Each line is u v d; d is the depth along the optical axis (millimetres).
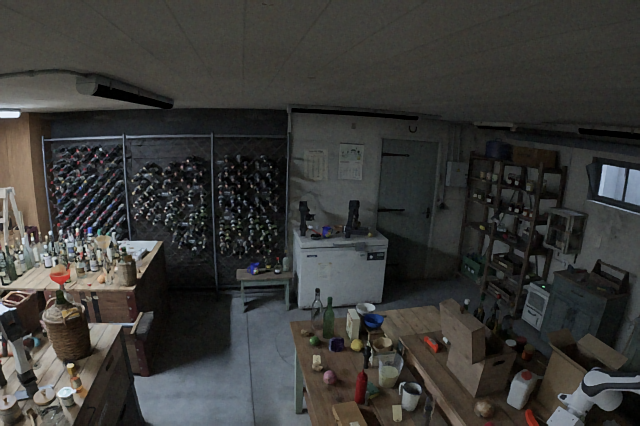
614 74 666
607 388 890
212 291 4471
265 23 608
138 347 2676
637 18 345
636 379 819
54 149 3395
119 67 1012
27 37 549
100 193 3622
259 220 4328
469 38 612
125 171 3630
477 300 4485
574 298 3075
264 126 4165
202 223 3933
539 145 4036
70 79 1171
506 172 4681
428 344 2071
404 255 5019
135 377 2720
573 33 471
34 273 2600
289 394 2736
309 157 4376
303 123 4261
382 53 829
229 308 4078
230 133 4096
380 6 492
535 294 3695
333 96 2133
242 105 3392
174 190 3838
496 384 1599
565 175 3612
